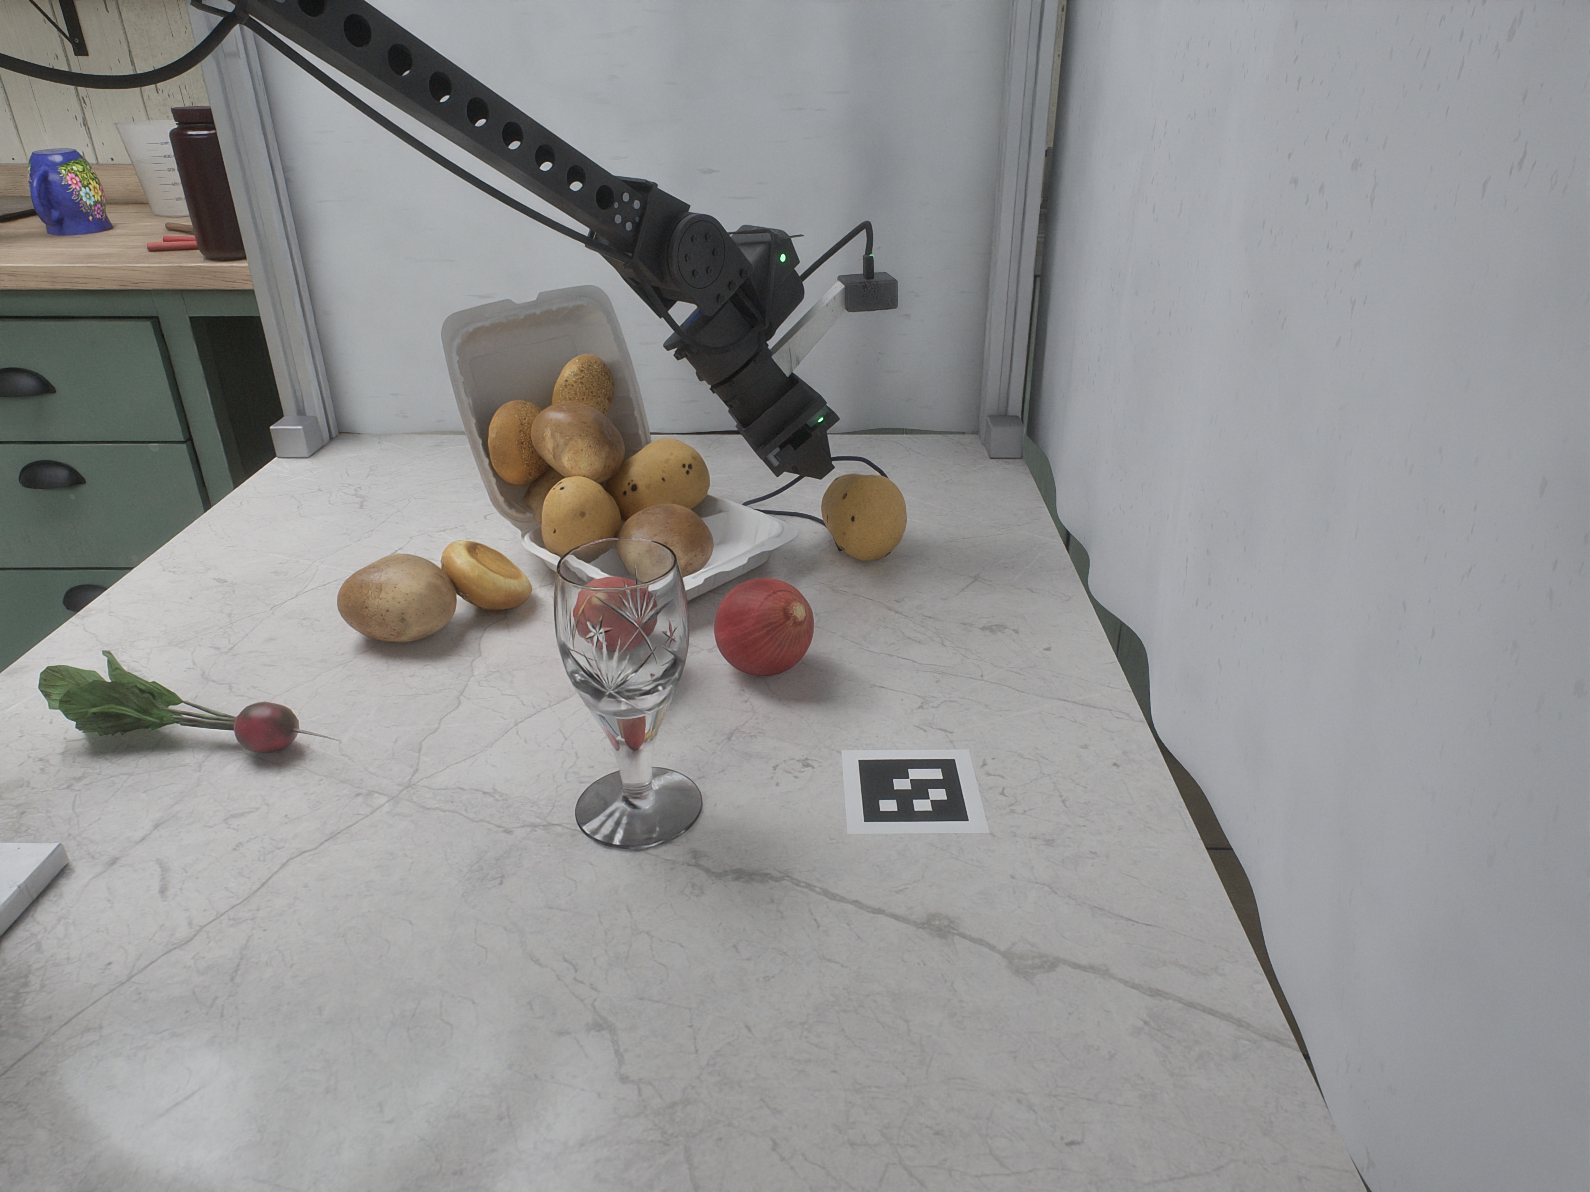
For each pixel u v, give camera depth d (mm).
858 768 696
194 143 1516
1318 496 521
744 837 638
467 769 700
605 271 1198
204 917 586
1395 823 426
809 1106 480
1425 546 413
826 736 728
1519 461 353
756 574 944
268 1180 453
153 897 601
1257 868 591
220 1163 460
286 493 1117
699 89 1112
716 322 862
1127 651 1895
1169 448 767
